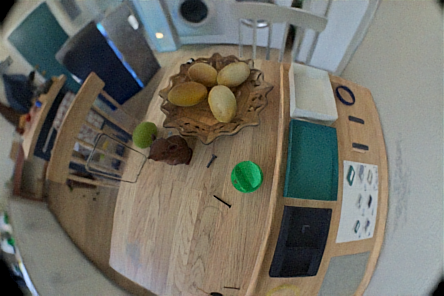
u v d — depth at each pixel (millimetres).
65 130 257
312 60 1302
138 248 249
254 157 313
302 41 1166
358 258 181
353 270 170
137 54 1128
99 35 661
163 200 292
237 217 270
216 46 1601
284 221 235
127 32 883
